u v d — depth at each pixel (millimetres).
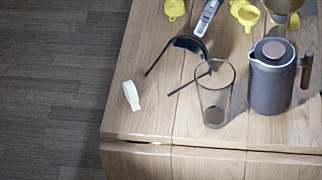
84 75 2561
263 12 1650
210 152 1401
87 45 2675
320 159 1369
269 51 1304
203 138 1392
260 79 1319
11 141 2360
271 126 1402
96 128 2377
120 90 1501
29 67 2612
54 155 2305
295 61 1301
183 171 1448
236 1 1634
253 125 1407
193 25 1633
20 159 2302
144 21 1654
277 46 1312
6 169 2275
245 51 1560
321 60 1524
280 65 1285
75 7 2843
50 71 2588
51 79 2558
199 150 1407
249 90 1388
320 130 1385
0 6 2888
